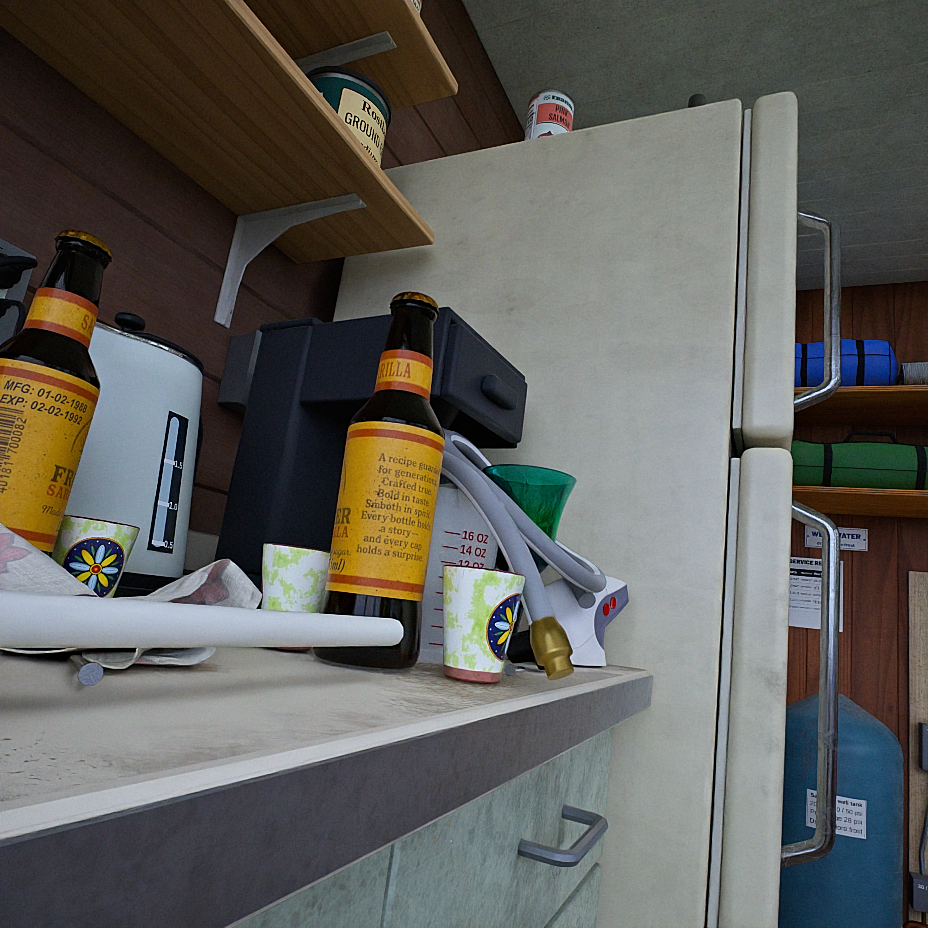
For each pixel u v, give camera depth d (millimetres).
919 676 2089
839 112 1693
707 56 1585
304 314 1053
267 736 176
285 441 669
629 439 762
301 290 1045
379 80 971
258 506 664
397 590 360
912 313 2381
